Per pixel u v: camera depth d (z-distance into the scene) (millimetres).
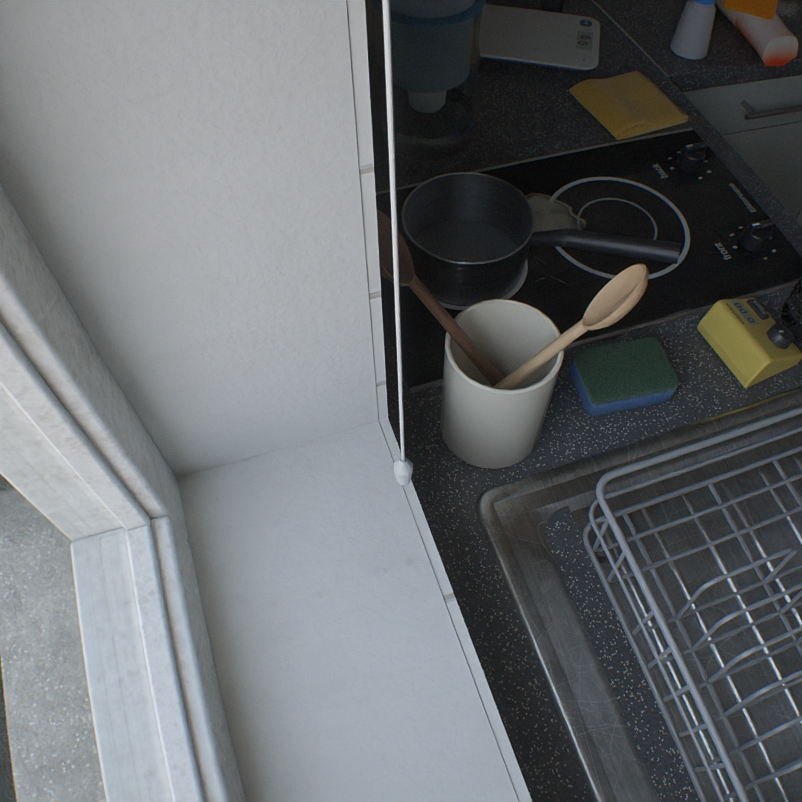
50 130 286
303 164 346
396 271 323
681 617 598
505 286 792
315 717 454
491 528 666
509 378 640
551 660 599
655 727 569
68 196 316
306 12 281
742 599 626
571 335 578
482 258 836
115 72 275
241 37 281
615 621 619
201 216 352
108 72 274
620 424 727
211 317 415
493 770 434
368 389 530
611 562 579
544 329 633
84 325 387
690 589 636
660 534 663
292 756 441
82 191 317
